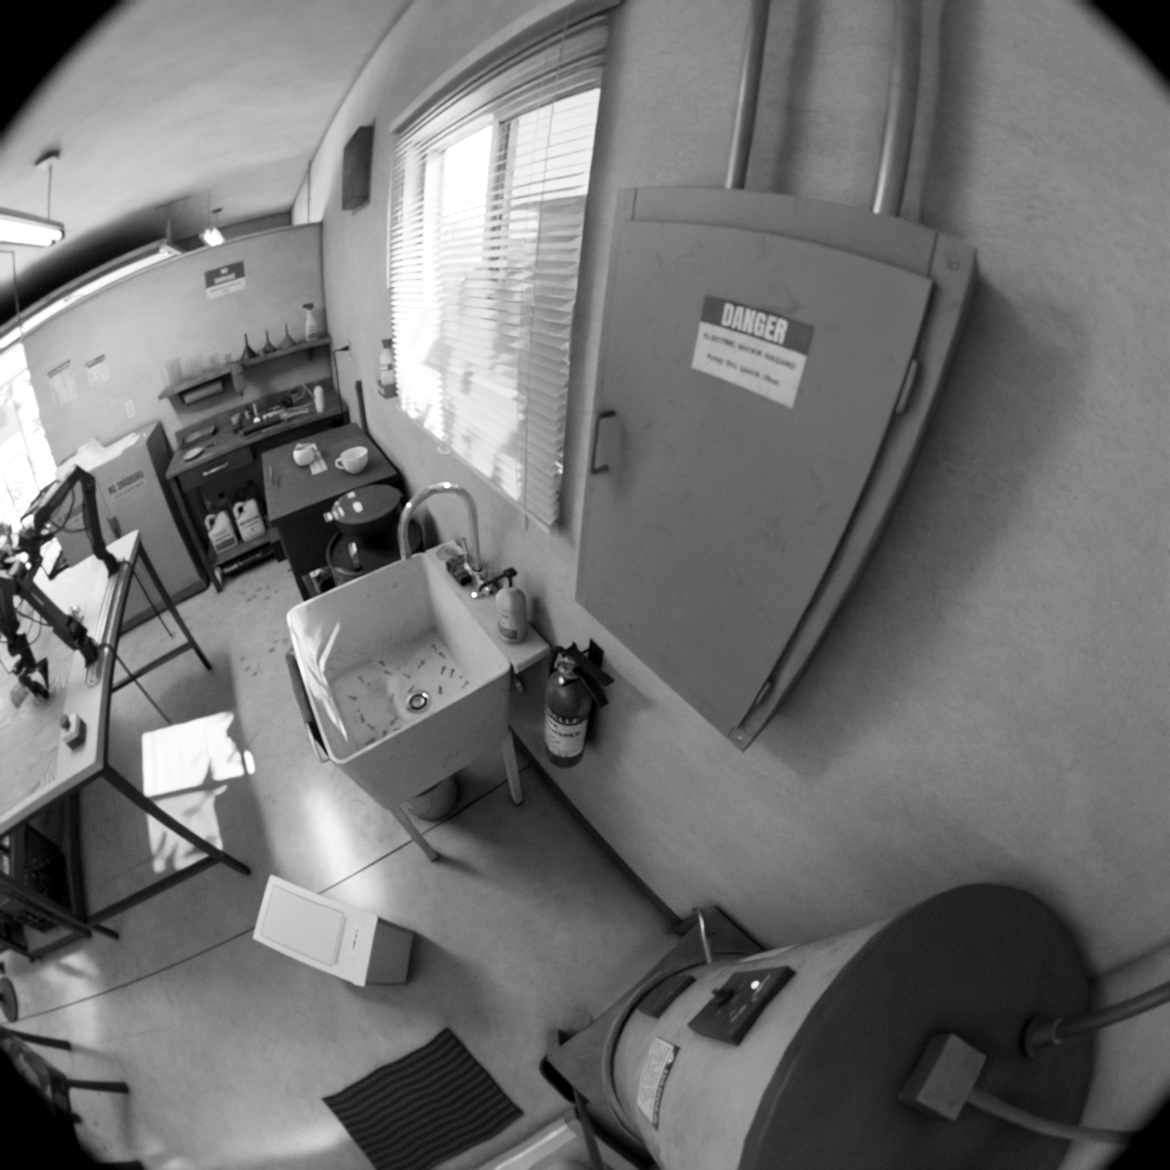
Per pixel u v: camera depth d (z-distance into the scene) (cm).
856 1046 18.5
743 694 47.8
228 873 101.7
